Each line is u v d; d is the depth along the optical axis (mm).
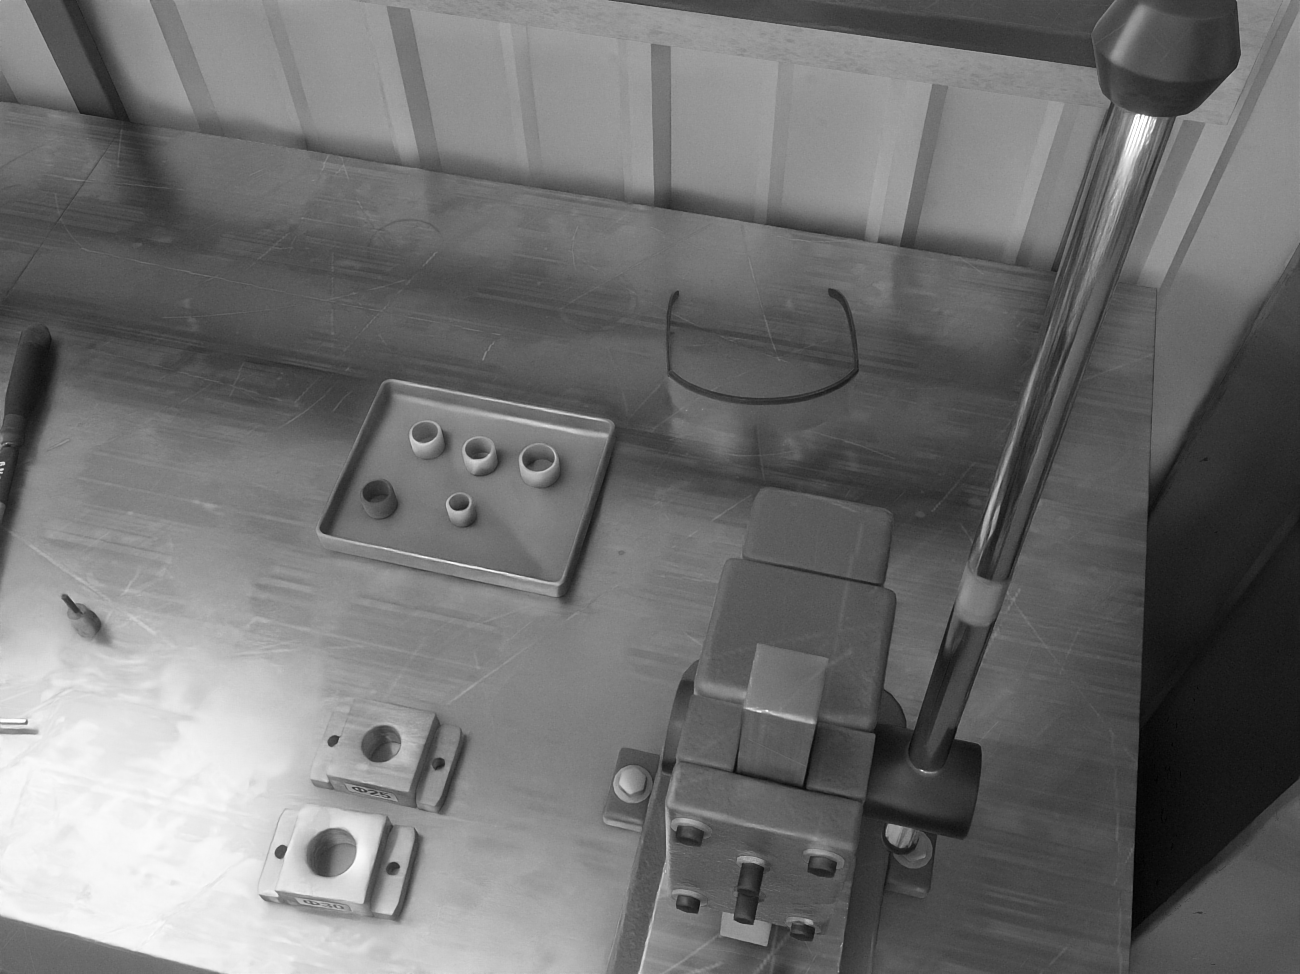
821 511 543
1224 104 920
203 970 797
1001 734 872
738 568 526
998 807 844
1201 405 1252
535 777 861
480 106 1159
